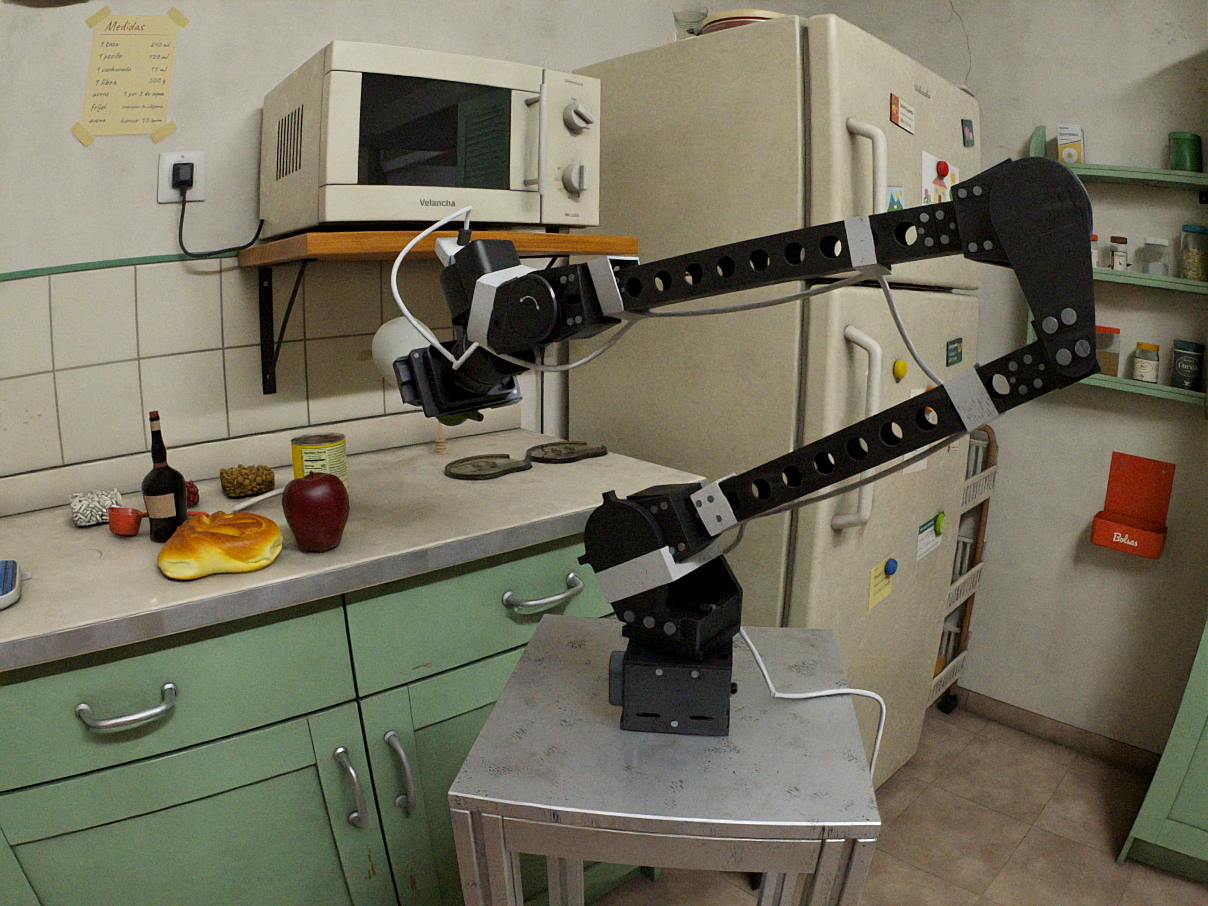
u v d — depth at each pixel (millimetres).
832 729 604
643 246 1357
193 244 1067
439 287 1390
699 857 507
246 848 813
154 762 714
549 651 748
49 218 888
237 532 783
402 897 984
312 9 1093
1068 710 1778
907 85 1145
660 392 1383
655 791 530
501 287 630
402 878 979
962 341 1424
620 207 1384
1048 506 1786
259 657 795
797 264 535
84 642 620
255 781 807
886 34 1874
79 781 648
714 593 640
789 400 1174
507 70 999
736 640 773
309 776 867
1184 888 1142
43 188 869
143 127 957
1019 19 1564
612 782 541
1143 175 1351
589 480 1178
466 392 741
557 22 1432
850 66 1023
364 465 1253
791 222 1113
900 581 1410
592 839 515
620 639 776
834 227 483
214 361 1129
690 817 499
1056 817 1498
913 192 1200
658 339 1366
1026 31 1560
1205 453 1432
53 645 596
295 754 841
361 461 1279
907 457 1327
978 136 1369
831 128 1027
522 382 1565
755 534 1266
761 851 499
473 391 736
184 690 734
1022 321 1769
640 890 1409
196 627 708
